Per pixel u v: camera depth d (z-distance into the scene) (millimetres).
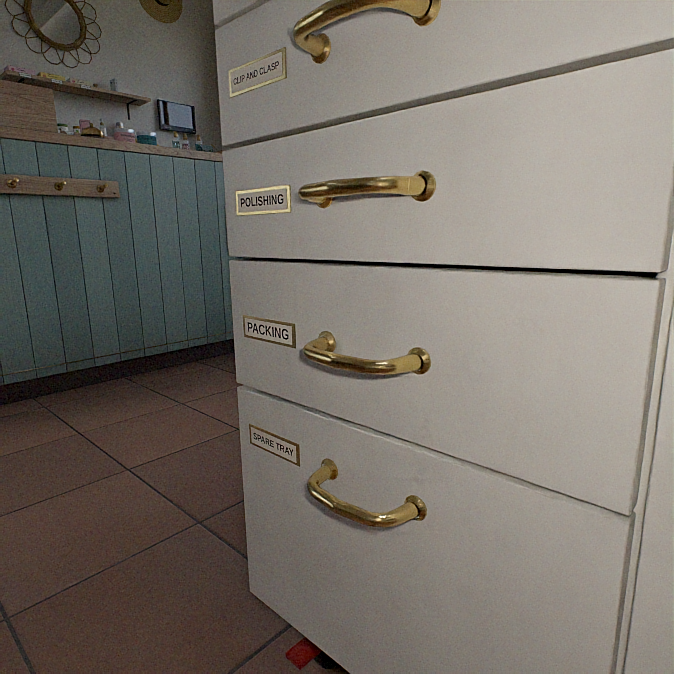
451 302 328
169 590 772
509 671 345
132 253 1885
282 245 439
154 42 3773
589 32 247
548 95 265
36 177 1598
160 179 1926
